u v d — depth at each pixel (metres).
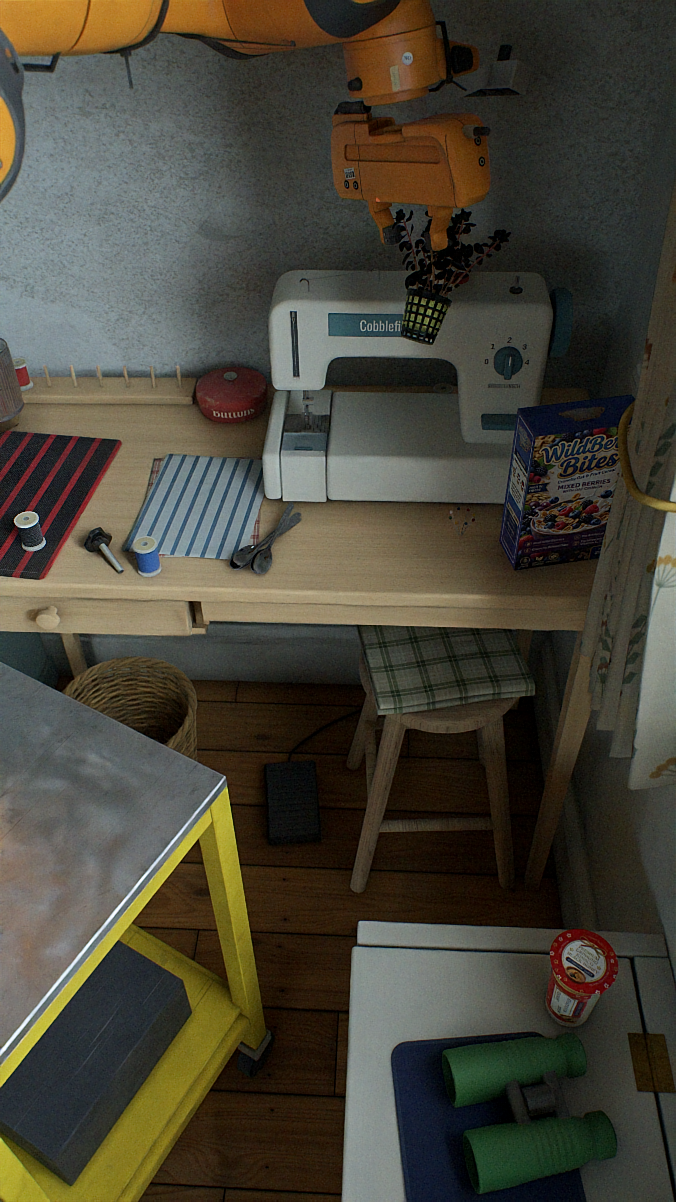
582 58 1.186
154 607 1.214
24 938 0.820
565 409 1.064
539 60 1.190
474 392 1.175
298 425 1.268
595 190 1.296
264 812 1.775
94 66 1.222
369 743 1.653
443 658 1.419
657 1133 0.950
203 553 1.192
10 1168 0.831
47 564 1.178
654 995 1.053
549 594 1.130
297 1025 1.484
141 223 1.362
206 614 1.218
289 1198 1.310
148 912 1.629
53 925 0.829
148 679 1.731
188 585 1.151
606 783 1.407
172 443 1.379
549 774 1.437
